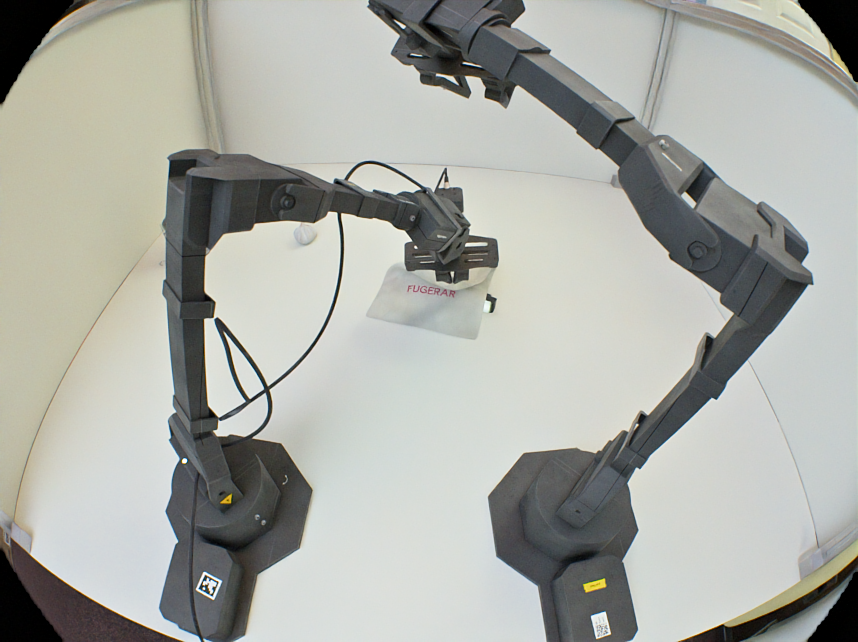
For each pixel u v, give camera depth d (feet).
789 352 1.954
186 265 0.857
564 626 1.207
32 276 1.582
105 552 1.263
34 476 1.394
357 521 1.591
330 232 3.101
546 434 1.947
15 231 1.363
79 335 2.093
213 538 1.353
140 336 2.218
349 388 2.082
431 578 1.437
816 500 1.489
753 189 2.247
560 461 1.553
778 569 1.312
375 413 1.986
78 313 2.076
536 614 1.331
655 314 2.644
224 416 1.171
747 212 0.647
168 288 0.928
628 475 1.141
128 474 1.576
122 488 1.517
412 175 3.908
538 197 3.745
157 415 1.841
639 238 3.376
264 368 2.131
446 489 1.725
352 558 1.473
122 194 2.437
